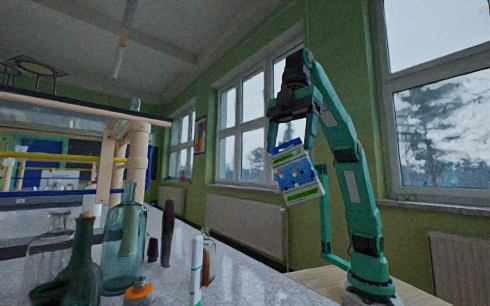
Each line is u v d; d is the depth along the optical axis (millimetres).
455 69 1429
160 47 3807
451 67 1462
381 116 1789
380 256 627
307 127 359
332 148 624
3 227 877
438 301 678
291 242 2166
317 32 2173
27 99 496
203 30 3562
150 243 555
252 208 2547
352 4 1890
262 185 2918
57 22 3087
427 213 1331
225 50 3720
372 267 617
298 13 2420
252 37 3133
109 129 827
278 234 2173
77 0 2984
